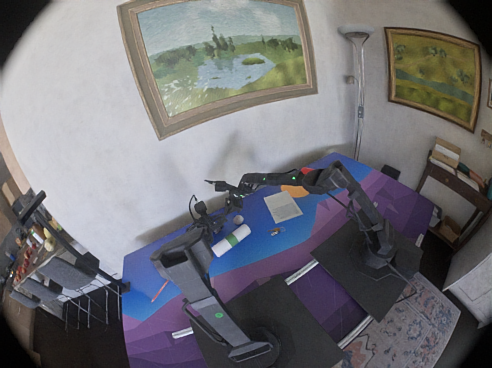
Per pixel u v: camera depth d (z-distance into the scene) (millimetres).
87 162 530
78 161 495
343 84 1093
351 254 477
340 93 1129
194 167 872
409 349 298
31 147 263
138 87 472
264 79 756
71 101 346
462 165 470
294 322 359
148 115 564
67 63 226
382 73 849
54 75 207
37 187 354
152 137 674
